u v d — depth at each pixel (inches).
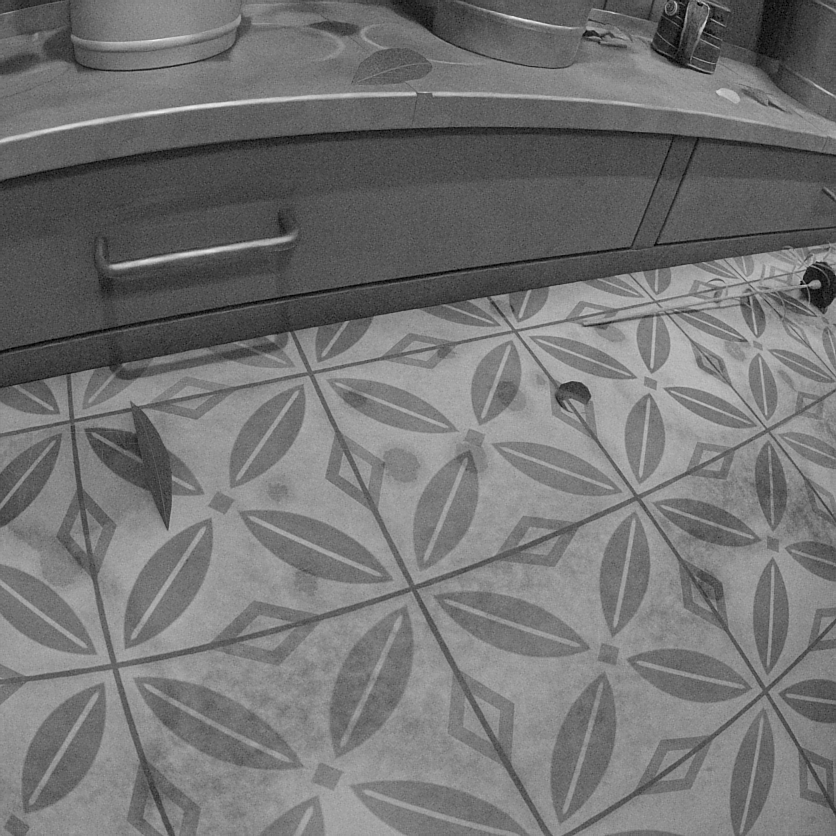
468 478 18.14
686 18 24.98
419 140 18.18
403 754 11.96
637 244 26.41
